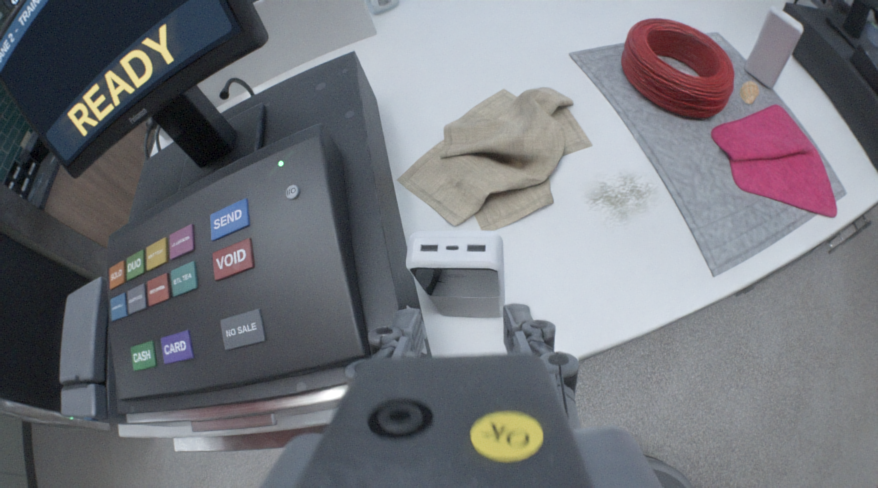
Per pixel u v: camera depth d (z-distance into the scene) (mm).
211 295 290
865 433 605
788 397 844
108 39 185
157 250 308
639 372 1053
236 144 390
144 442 1263
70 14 146
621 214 388
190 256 302
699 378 989
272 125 409
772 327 969
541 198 405
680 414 959
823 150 350
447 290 291
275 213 296
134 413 292
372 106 462
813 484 644
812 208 320
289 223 291
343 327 267
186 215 313
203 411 287
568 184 416
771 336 958
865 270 877
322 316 271
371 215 323
